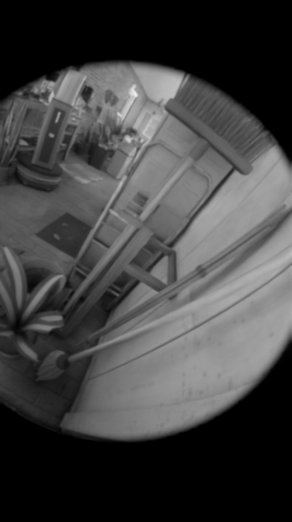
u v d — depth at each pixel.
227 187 0.739
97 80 3.138
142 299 0.890
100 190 3.047
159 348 0.502
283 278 0.275
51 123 1.609
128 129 6.875
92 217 2.230
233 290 0.299
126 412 0.391
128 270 0.605
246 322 0.299
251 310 0.305
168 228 1.007
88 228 1.990
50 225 1.689
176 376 0.370
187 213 0.935
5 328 0.642
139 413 0.351
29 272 1.052
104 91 3.684
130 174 0.911
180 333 0.461
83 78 1.382
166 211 0.959
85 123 4.013
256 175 0.554
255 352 0.245
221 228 0.594
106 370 0.732
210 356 0.325
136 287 1.119
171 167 0.836
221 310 0.379
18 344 0.606
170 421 0.266
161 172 0.862
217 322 0.367
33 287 1.149
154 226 1.024
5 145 1.960
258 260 0.359
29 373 0.794
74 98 1.512
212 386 0.274
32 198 1.861
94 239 1.090
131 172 0.905
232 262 0.440
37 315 0.727
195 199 0.883
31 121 1.817
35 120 1.858
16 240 1.353
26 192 1.887
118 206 1.023
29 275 1.070
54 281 0.627
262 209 0.436
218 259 0.429
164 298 0.540
